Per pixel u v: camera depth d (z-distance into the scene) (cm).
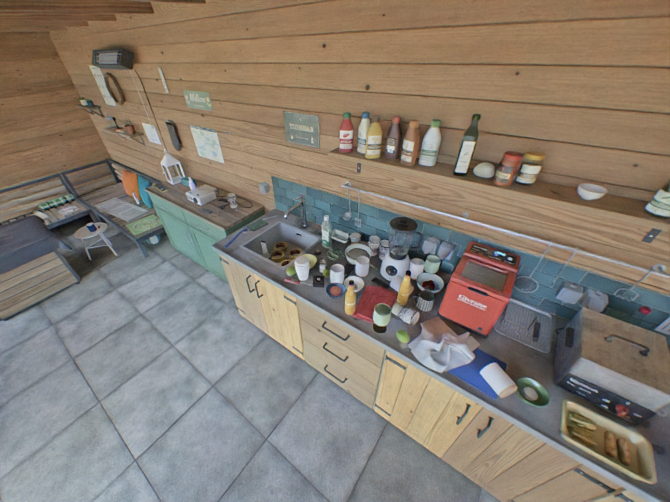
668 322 108.6
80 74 356.0
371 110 143.5
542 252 128.5
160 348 236.8
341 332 153.0
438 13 106.9
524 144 111.7
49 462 173.1
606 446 92.0
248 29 163.6
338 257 182.1
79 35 298.7
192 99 232.8
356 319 141.4
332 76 146.9
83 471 168.8
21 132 360.6
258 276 182.1
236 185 260.7
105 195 425.8
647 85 85.0
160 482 163.3
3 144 352.3
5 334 254.5
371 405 178.3
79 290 298.2
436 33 110.6
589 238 114.5
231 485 161.2
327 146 172.7
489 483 140.4
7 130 350.3
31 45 340.8
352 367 166.9
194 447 177.2
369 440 176.7
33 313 274.1
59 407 200.1
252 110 196.5
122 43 254.7
